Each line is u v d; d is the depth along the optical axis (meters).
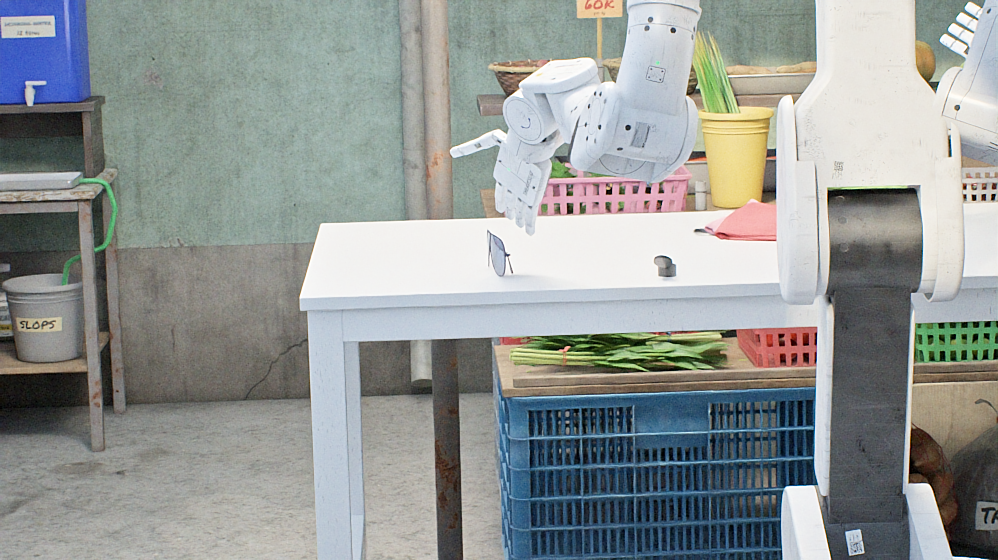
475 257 3.523
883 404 2.872
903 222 2.780
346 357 3.923
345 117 5.837
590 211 4.574
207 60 5.797
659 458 4.160
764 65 5.859
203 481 5.123
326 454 3.256
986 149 2.795
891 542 2.931
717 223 3.685
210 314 5.909
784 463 4.581
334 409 3.246
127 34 5.778
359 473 3.959
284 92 5.819
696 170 4.884
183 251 5.879
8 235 5.852
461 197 5.884
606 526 4.168
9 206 5.322
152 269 5.883
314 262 3.515
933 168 2.787
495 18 5.810
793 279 2.784
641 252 3.529
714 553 4.187
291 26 5.792
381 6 5.793
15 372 5.387
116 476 5.189
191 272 5.889
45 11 5.474
